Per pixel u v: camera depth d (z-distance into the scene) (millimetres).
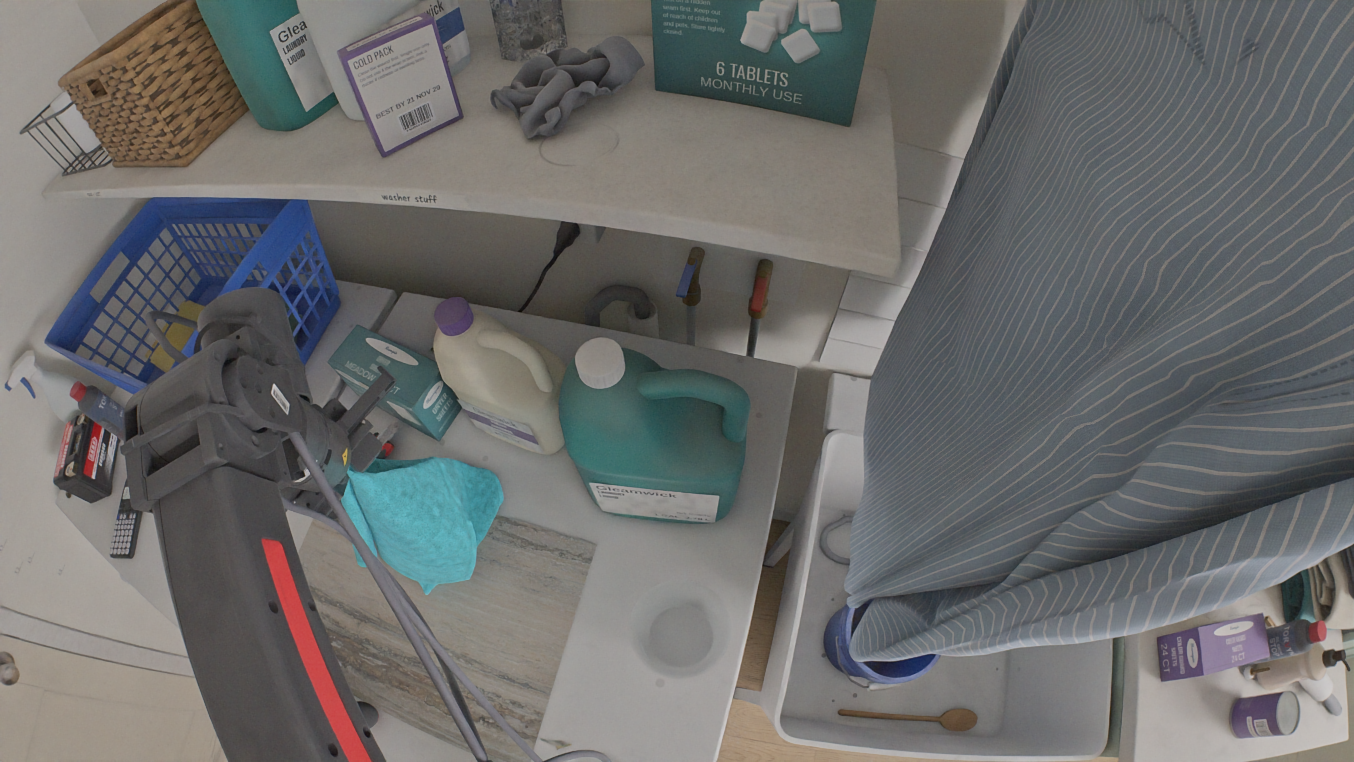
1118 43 214
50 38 420
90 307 616
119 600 794
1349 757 516
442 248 902
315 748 135
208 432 163
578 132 387
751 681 1368
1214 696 500
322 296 848
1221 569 110
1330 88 73
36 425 587
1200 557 115
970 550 311
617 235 779
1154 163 181
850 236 320
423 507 489
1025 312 317
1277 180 105
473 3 490
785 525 1622
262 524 177
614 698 534
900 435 606
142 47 314
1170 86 170
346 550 614
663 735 511
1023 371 341
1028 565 232
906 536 441
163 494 154
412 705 513
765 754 1251
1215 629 484
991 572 287
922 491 478
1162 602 141
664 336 970
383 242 926
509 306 1011
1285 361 103
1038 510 247
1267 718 399
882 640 459
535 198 344
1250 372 121
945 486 424
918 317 578
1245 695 486
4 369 503
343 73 375
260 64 361
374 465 470
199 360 174
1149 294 191
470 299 1024
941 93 466
